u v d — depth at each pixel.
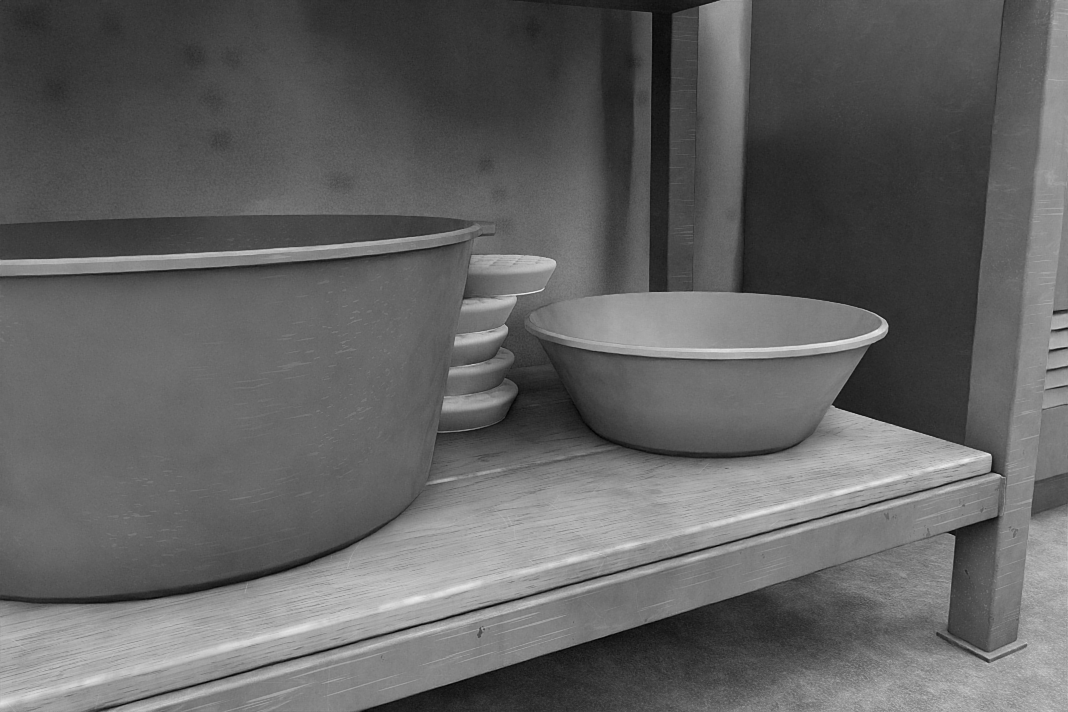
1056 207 0.738
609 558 0.587
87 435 0.471
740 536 0.641
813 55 1.190
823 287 1.220
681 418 0.739
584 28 1.183
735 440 0.750
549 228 1.212
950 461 0.750
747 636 0.854
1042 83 0.705
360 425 0.557
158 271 0.444
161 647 0.472
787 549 0.658
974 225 1.006
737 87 1.322
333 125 1.048
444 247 0.582
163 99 0.957
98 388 0.461
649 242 1.296
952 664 0.801
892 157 1.095
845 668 0.797
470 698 0.760
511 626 0.551
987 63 0.970
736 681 0.779
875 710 0.735
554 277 1.230
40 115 0.905
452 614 0.537
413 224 0.815
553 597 0.564
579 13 1.176
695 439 0.751
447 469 0.748
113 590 0.513
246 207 1.018
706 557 0.621
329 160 1.053
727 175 1.343
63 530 0.492
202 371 0.476
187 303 0.458
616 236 1.267
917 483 0.728
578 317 0.958
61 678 0.444
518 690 0.770
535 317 0.879
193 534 0.512
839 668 0.797
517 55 1.144
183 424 0.483
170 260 0.442
